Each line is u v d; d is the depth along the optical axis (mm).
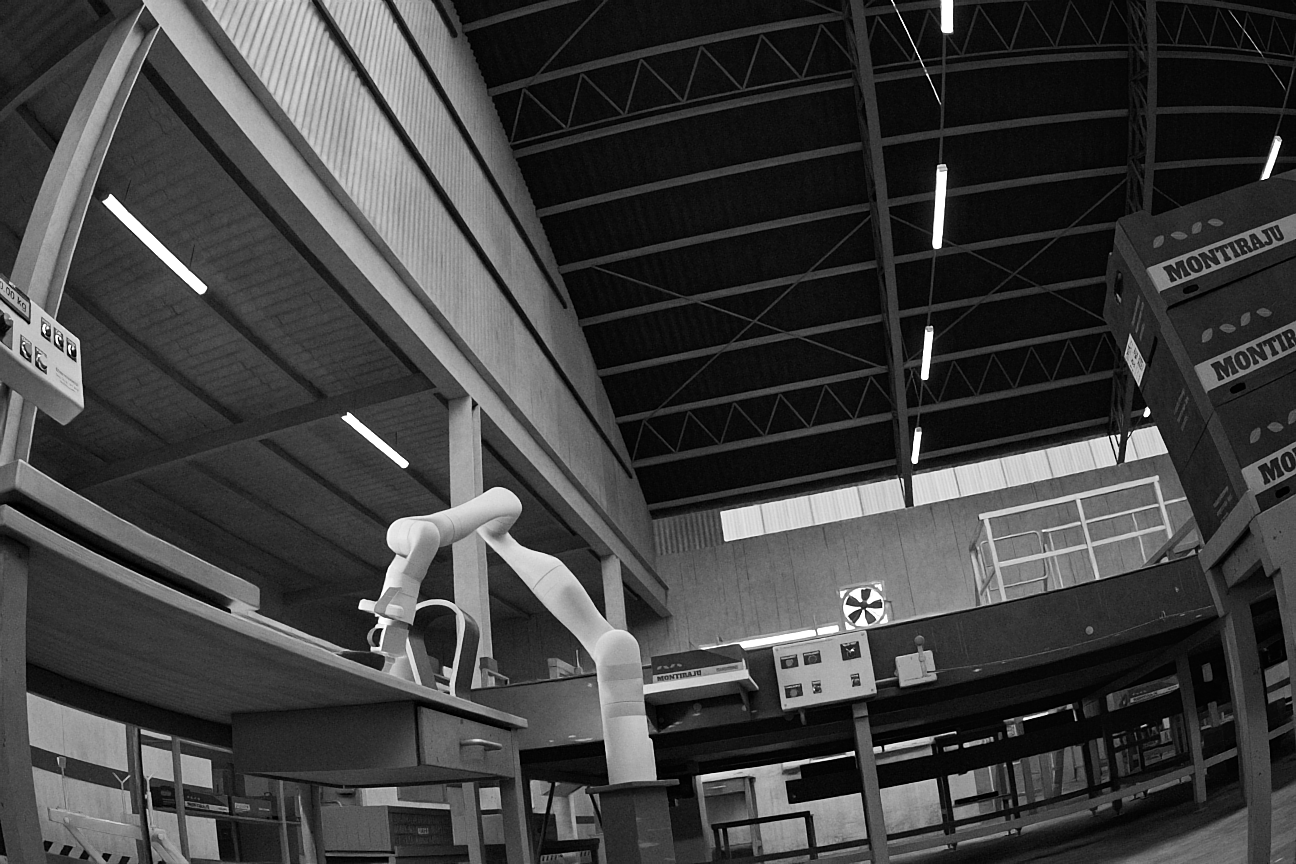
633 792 1742
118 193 6319
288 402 9945
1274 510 951
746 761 5161
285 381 9569
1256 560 1034
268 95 5862
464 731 1693
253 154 5663
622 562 15083
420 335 8497
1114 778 4552
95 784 5207
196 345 8620
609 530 15059
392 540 1734
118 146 5873
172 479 11242
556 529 14963
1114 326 1388
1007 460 18694
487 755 1776
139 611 925
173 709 1549
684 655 2980
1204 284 1095
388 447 10020
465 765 1658
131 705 1443
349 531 13832
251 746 1567
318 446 11095
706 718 3172
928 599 17910
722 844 8341
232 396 9652
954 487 18728
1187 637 3382
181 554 1044
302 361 9239
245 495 11847
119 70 4098
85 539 895
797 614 18366
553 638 19217
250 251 7491
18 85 4579
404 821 3360
